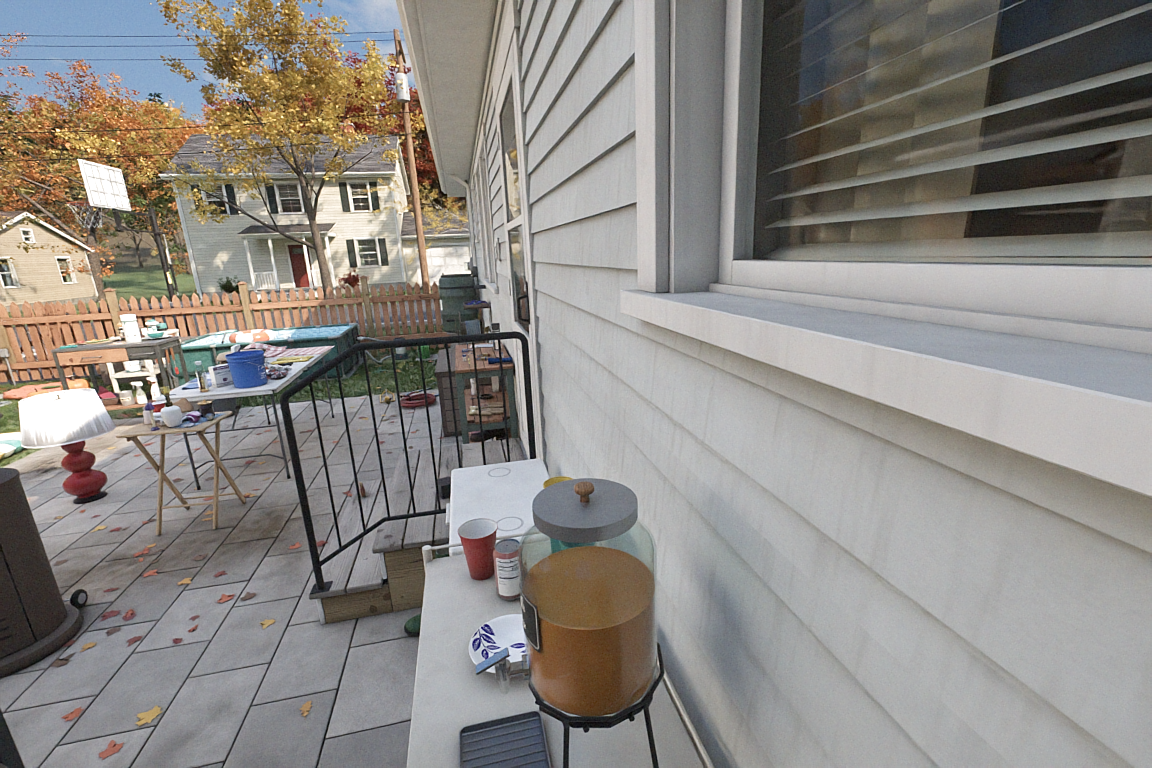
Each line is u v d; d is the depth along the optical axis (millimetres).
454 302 8027
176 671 2108
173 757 1739
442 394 4595
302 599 2524
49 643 2231
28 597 2187
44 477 4176
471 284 8122
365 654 2155
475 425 3598
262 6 17643
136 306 7815
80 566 2890
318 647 2205
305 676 2054
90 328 7753
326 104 19930
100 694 2011
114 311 7735
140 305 8195
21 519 2176
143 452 3126
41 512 3565
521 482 1871
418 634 2235
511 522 1596
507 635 1008
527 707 859
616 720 654
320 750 1745
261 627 2342
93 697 1997
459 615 1086
